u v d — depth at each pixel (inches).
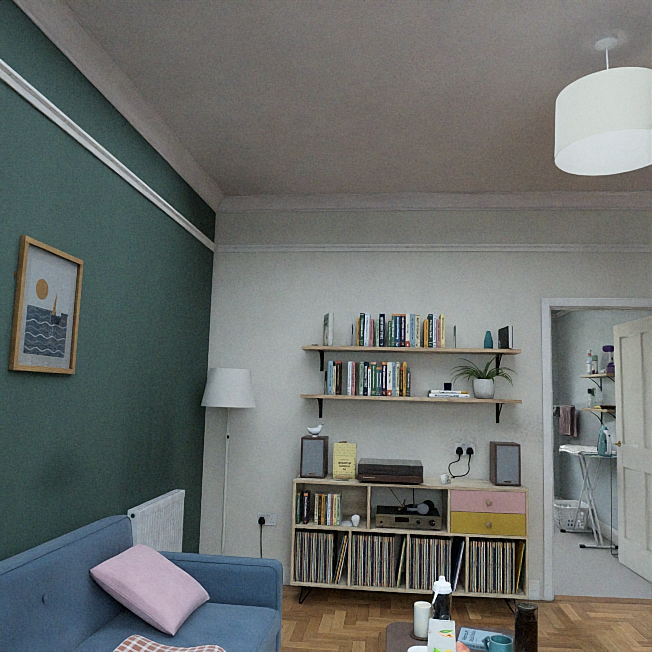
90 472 99.75
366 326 152.75
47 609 72.75
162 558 93.69
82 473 97.09
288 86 105.41
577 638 122.16
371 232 163.58
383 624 128.65
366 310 161.00
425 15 84.13
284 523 156.39
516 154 132.13
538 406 152.44
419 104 110.68
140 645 72.36
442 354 157.07
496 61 95.30
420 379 156.93
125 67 99.93
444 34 88.53
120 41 92.24
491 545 136.05
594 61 94.00
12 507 78.54
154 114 116.49
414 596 147.43
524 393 153.28
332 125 120.61
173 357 138.13
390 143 128.55
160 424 130.64
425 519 139.13
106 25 88.05
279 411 160.34
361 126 120.70
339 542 152.98
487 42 90.15
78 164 94.47
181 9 84.07
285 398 160.59
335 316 161.81
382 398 148.98
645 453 165.25
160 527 121.79
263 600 96.32
